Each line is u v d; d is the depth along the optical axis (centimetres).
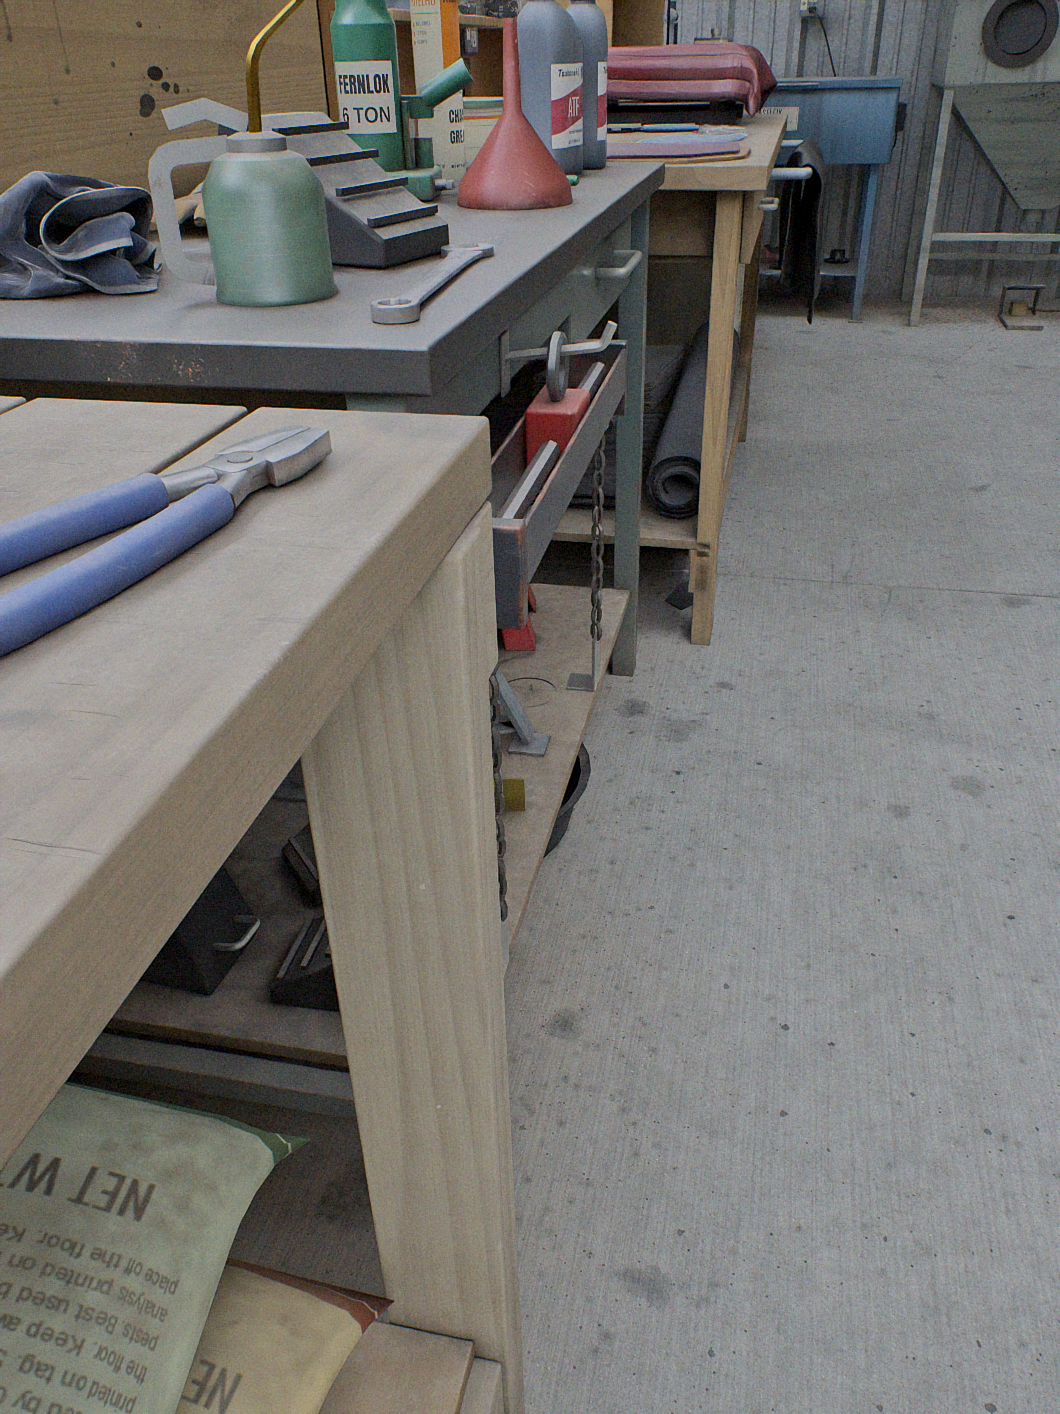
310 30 161.5
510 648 176.0
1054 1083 122.7
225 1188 65.5
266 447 43.7
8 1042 20.8
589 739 185.9
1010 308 457.1
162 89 126.0
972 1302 101.6
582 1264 105.6
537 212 115.1
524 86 139.0
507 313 80.2
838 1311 101.1
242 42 142.6
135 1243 59.8
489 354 87.7
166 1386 57.0
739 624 221.8
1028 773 174.6
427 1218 71.6
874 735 185.1
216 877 114.9
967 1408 93.7
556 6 134.9
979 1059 125.8
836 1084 123.2
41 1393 53.2
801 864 156.4
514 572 71.8
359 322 69.5
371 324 68.9
